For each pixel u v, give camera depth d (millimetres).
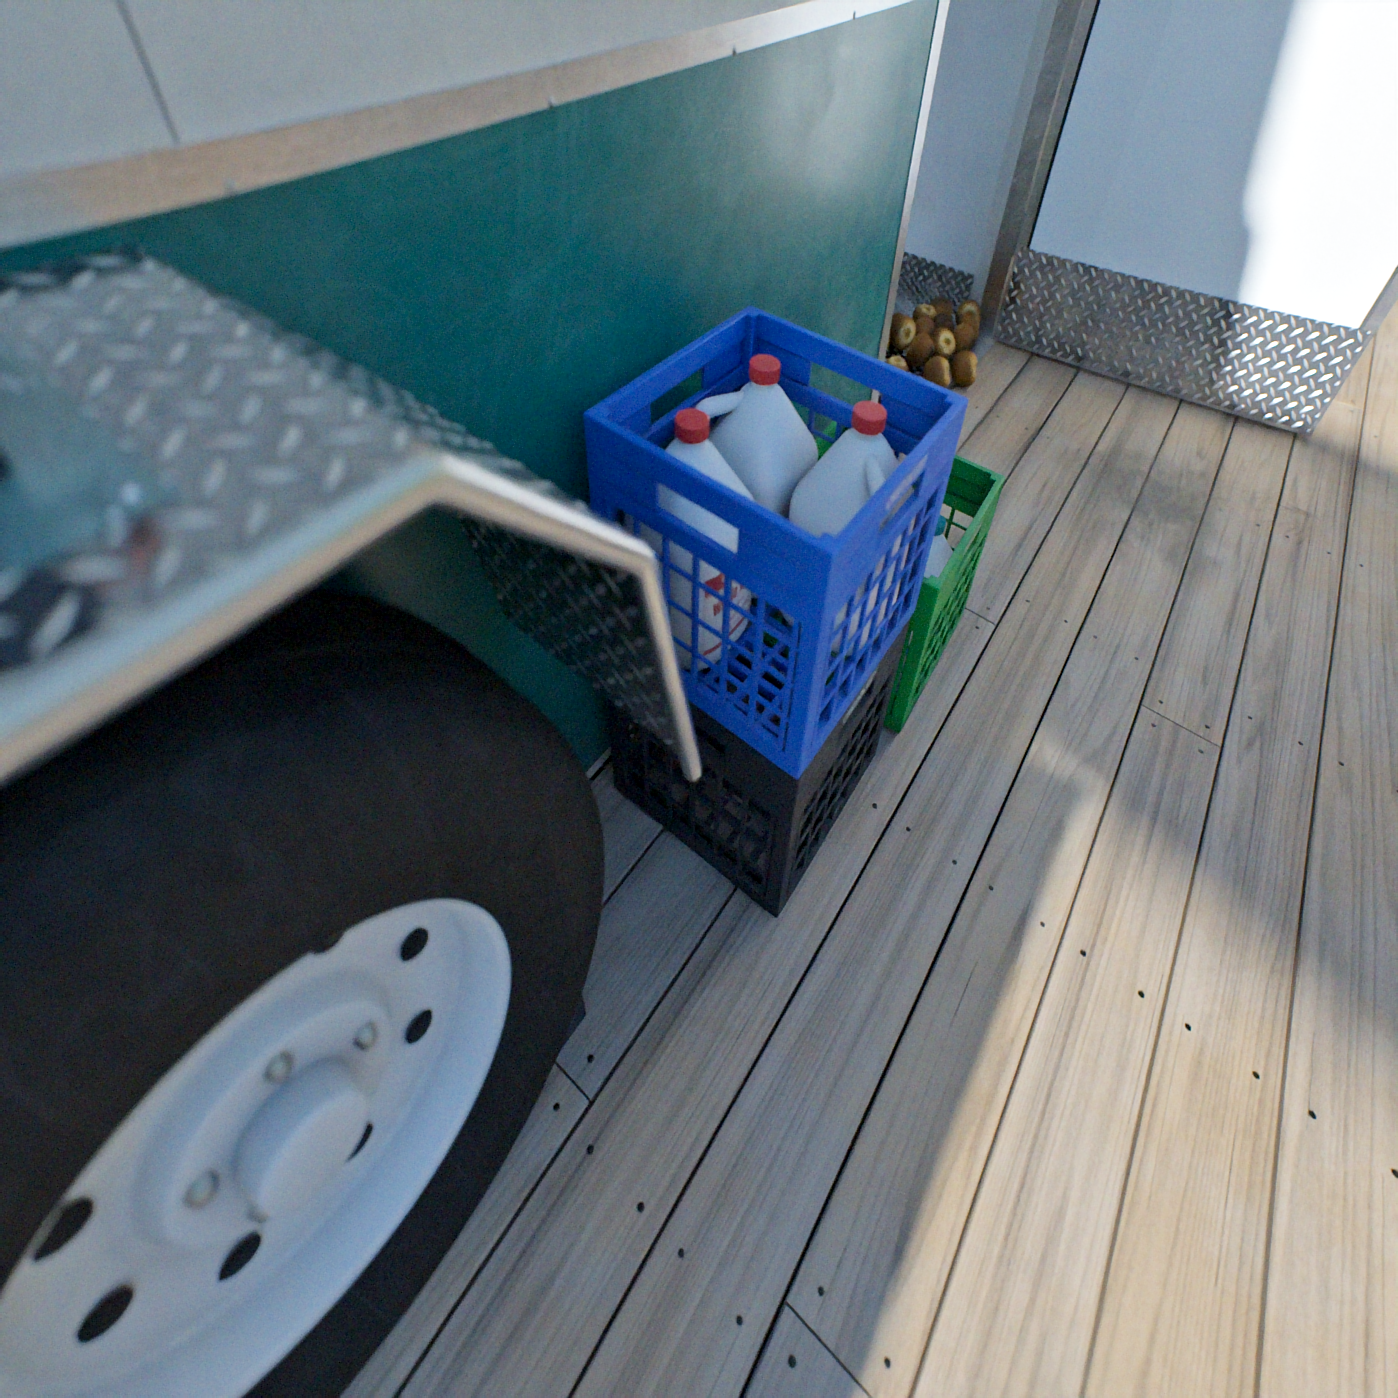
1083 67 1793
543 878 625
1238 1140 886
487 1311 755
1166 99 1744
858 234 1245
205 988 369
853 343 1401
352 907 449
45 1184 349
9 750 228
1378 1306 797
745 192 932
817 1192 832
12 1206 335
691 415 794
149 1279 522
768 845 945
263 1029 505
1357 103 1599
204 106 448
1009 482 1757
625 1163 842
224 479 300
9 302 385
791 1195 829
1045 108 1908
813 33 927
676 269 875
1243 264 1820
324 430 327
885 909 1054
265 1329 597
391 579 694
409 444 322
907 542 839
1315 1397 749
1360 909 1086
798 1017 954
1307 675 1388
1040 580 1532
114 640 246
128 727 360
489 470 361
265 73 467
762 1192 830
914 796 1179
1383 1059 955
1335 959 1036
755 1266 787
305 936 425
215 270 481
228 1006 402
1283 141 1680
